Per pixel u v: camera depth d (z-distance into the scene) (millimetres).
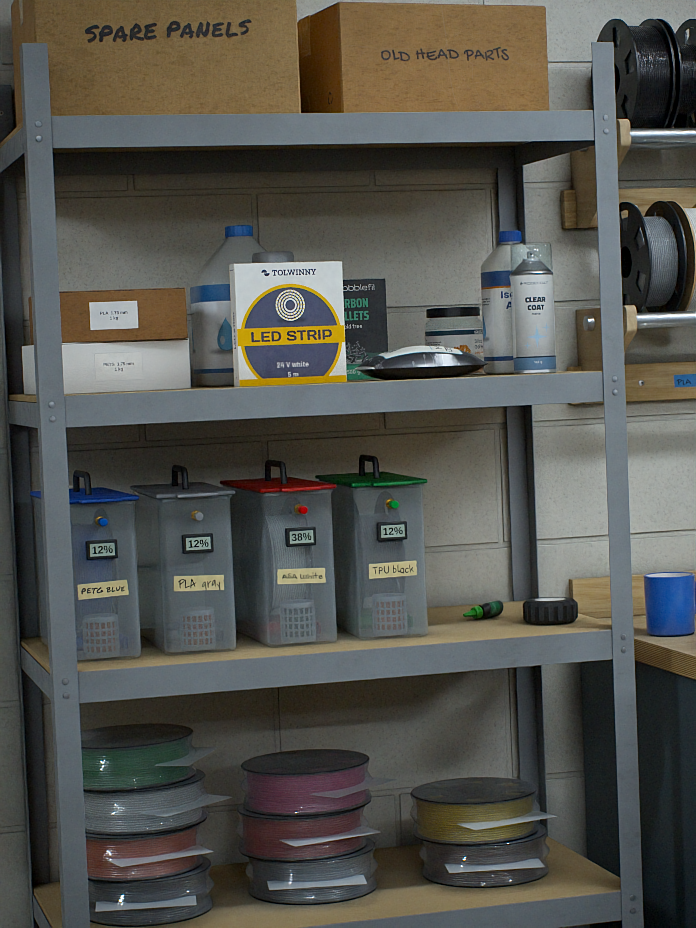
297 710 3571
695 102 3537
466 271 3617
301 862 3246
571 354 3674
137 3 3045
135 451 3480
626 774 3248
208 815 3537
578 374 3204
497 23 3238
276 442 3542
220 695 3534
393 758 3619
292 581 3185
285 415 3086
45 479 2996
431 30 3201
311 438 3561
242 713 3545
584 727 3681
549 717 3690
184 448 3501
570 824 3708
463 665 3174
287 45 3098
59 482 3002
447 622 3402
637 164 3692
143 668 3046
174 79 3062
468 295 3620
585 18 3657
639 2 3682
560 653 3214
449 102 3215
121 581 3118
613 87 3198
